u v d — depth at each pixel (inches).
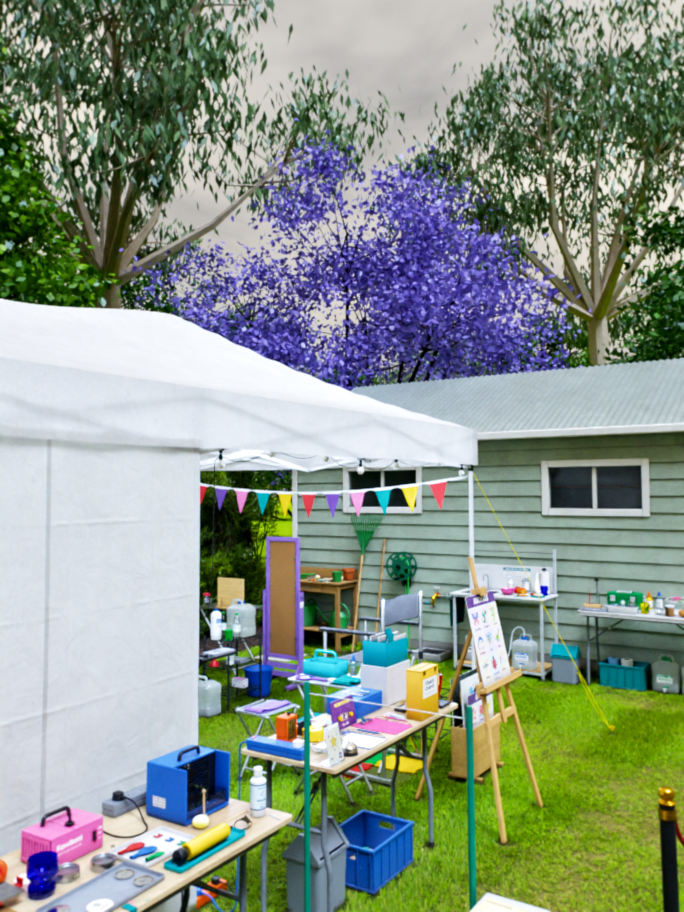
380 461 258.89
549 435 330.98
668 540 310.04
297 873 141.69
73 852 99.37
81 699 118.21
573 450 331.03
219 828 103.26
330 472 395.18
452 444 226.30
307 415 167.19
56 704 114.66
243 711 206.69
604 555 322.64
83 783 118.19
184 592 136.50
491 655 184.39
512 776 207.91
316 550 398.03
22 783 109.97
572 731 246.57
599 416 334.94
